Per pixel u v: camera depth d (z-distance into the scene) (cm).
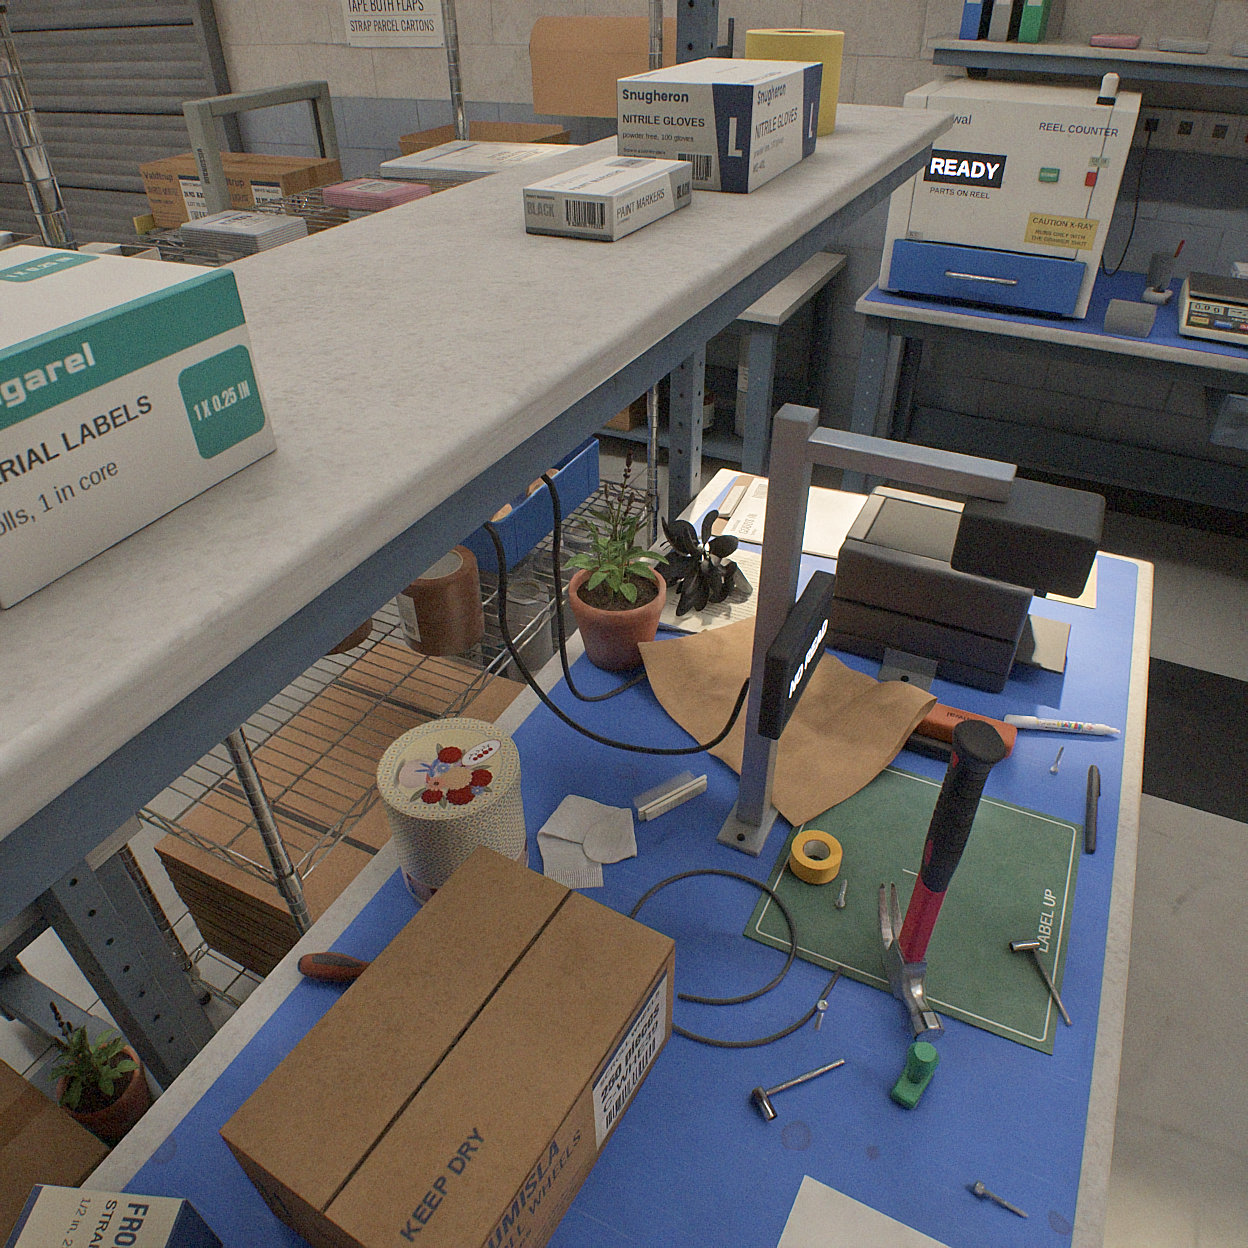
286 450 38.2
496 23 336.4
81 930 91.2
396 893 95.4
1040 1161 72.8
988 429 328.8
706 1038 81.7
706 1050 81.3
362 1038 66.8
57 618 28.6
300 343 48.8
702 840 100.8
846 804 104.3
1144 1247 141.6
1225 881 199.6
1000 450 330.9
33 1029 164.8
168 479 33.5
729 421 363.5
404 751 91.1
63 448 29.3
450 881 78.3
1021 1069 79.2
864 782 106.4
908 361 328.4
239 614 29.9
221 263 350.2
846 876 96.2
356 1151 60.2
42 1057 169.4
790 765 109.1
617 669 124.1
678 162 73.1
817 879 94.8
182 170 356.4
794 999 85.2
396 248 64.5
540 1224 65.4
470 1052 65.9
